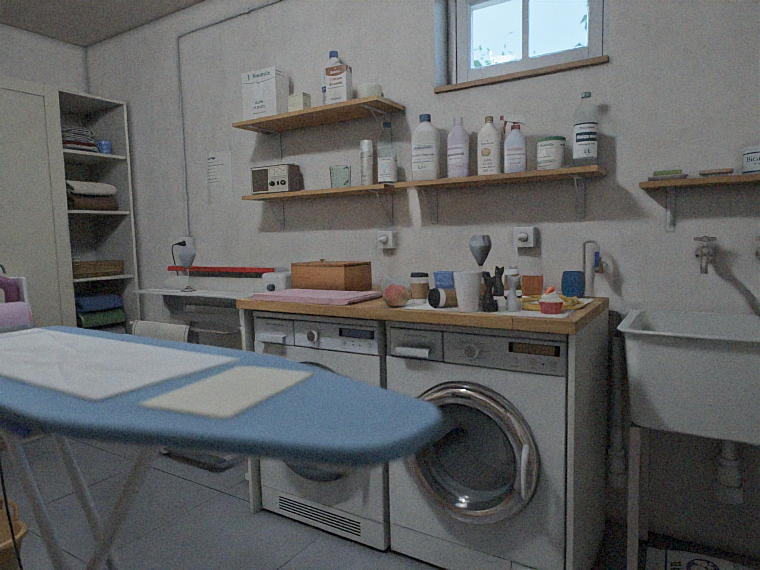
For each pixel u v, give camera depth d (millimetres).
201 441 554
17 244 2861
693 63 1750
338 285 2151
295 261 2771
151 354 939
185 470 2571
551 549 1539
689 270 1811
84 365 866
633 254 1900
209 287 2689
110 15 3115
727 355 1371
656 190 1842
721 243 1754
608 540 1906
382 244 2420
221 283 2658
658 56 1802
